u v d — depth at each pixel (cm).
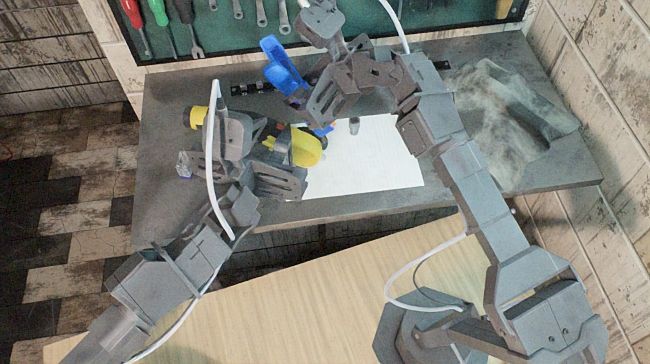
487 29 110.8
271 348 91.1
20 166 224.7
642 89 79.3
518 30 111.6
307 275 99.1
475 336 66.0
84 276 193.6
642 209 83.1
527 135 94.3
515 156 90.3
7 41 208.5
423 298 87.4
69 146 230.6
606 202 92.6
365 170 90.9
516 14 106.0
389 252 101.5
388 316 93.1
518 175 89.2
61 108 243.8
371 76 57.3
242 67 106.9
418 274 98.6
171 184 90.1
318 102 61.5
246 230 56.2
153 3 87.9
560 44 100.7
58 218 208.8
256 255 186.6
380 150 93.4
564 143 93.4
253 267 194.1
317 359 89.8
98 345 48.7
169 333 54.8
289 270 99.8
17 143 232.4
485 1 101.9
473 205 52.4
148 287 49.1
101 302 187.5
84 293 189.7
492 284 50.9
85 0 90.7
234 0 92.1
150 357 90.7
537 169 90.2
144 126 98.1
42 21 203.2
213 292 97.5
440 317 79.5
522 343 48.8
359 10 99.1
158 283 49.6
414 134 52.5
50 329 182.1
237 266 192.0
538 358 48.5
